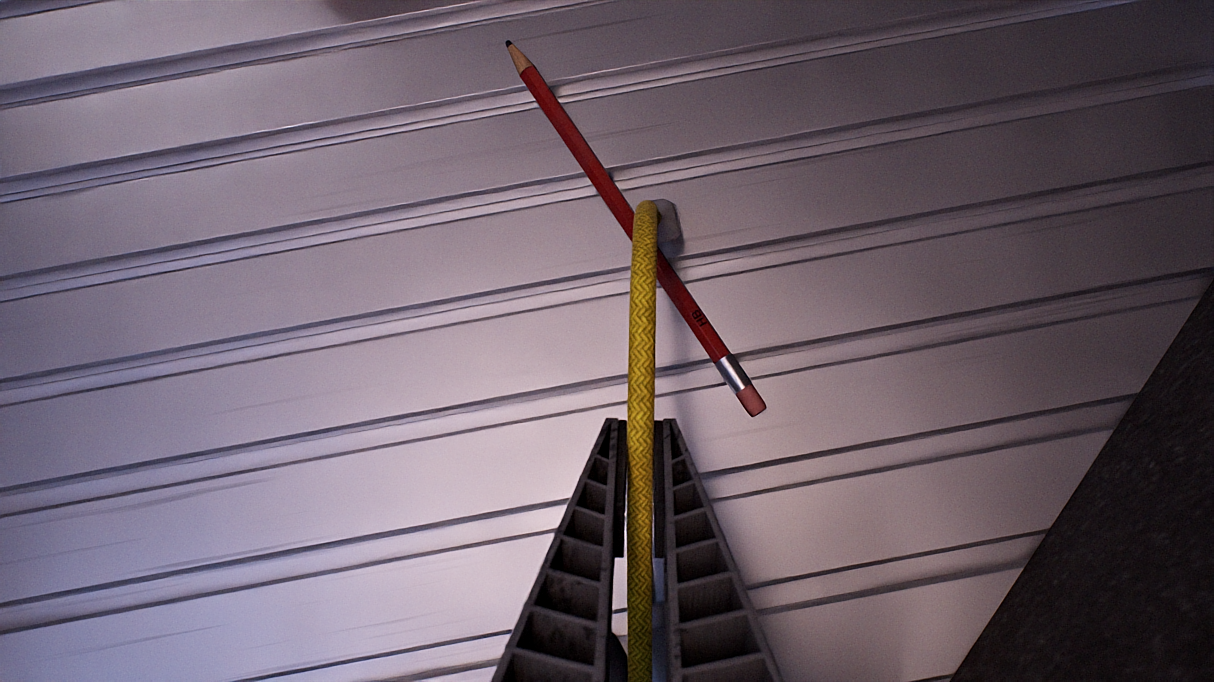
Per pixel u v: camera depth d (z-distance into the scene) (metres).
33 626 0.310
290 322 0.331
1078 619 0.248
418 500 0.316
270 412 0.324
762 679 0.143
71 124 0.351
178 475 0.332
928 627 0.302
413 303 0.332
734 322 0.327
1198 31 0.349
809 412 0.319
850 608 0.304
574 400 0.334
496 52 0.354
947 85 0.346
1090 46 0.348
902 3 0.354
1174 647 0.200
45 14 0.363
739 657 0.141
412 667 0.315
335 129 0.354
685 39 0.353
